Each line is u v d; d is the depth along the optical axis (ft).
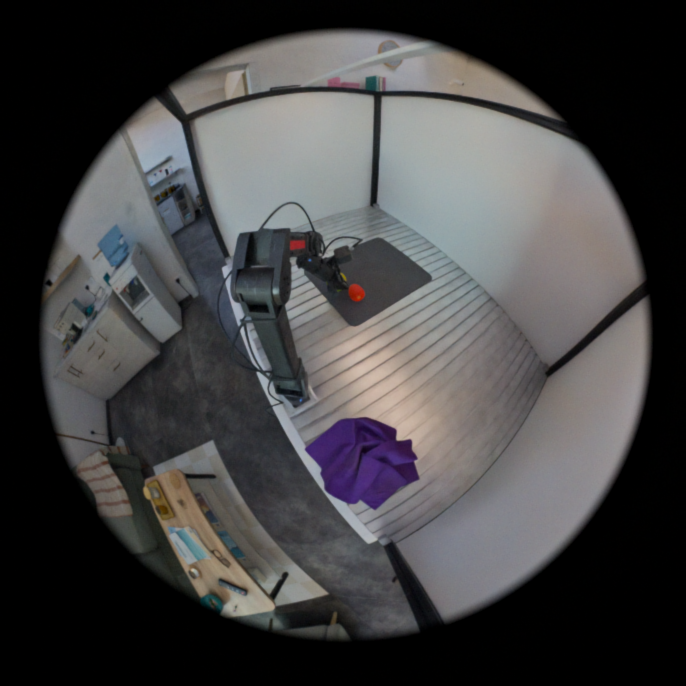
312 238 1.610
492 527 0.608
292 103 1.385
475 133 1.168
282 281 0.982
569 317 1.392
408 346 2.266
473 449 1.640
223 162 1.749
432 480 1.560
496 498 0.907
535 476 0.718
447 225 2.698
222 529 2.286
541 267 1.590
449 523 1.043
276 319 1.078
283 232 0.924
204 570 1.041
